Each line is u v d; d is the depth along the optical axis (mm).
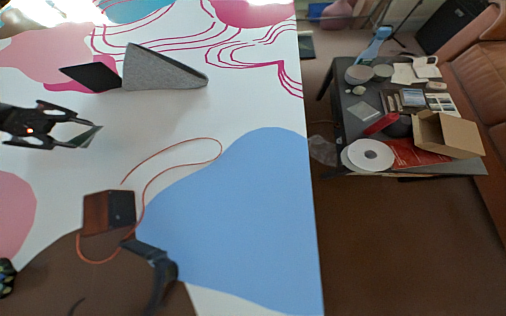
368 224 1045
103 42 591
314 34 1816
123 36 600
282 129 412
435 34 1501
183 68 463
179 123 434
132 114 454
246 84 478
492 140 1007
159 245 321
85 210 288
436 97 880
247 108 444
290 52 524
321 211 1089
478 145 678
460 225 1020
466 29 1158
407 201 1088
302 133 405
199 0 674
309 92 1494
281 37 556
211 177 371
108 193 303
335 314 881
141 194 363
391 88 918
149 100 471
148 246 303
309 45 1711
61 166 400
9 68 558
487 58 1053
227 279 294
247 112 438
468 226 1016
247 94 463
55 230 341
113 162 398
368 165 684
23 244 334
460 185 1113
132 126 438
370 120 843
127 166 392
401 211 1066
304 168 369
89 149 416
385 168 676
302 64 1640
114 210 301
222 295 285
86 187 376
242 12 625
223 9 640
